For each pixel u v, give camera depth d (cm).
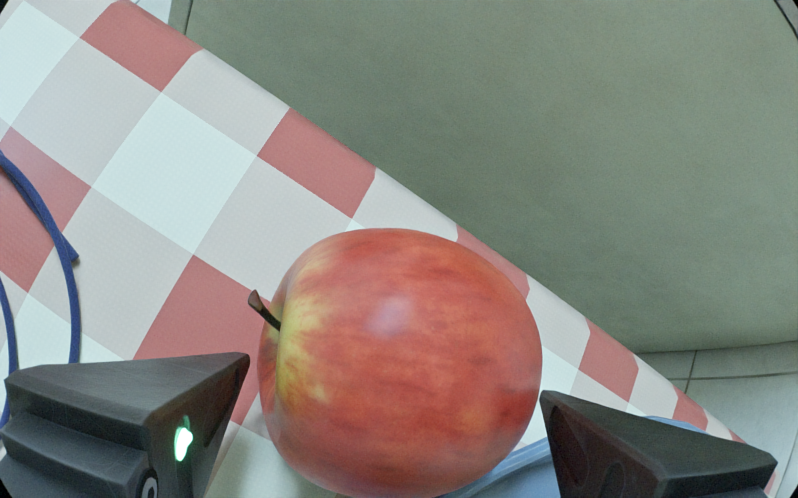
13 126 12.2
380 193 17.2
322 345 9.3
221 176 15.0
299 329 9.7
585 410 10.4
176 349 13.6
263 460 14.1
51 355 12.0
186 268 14.1
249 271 14.9
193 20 37.2
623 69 25.3
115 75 13.9
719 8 19.0
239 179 15.2
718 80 22.5
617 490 7.7
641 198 33.5
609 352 20.7
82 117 13.3
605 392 20.3
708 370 46.2
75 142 13.1
